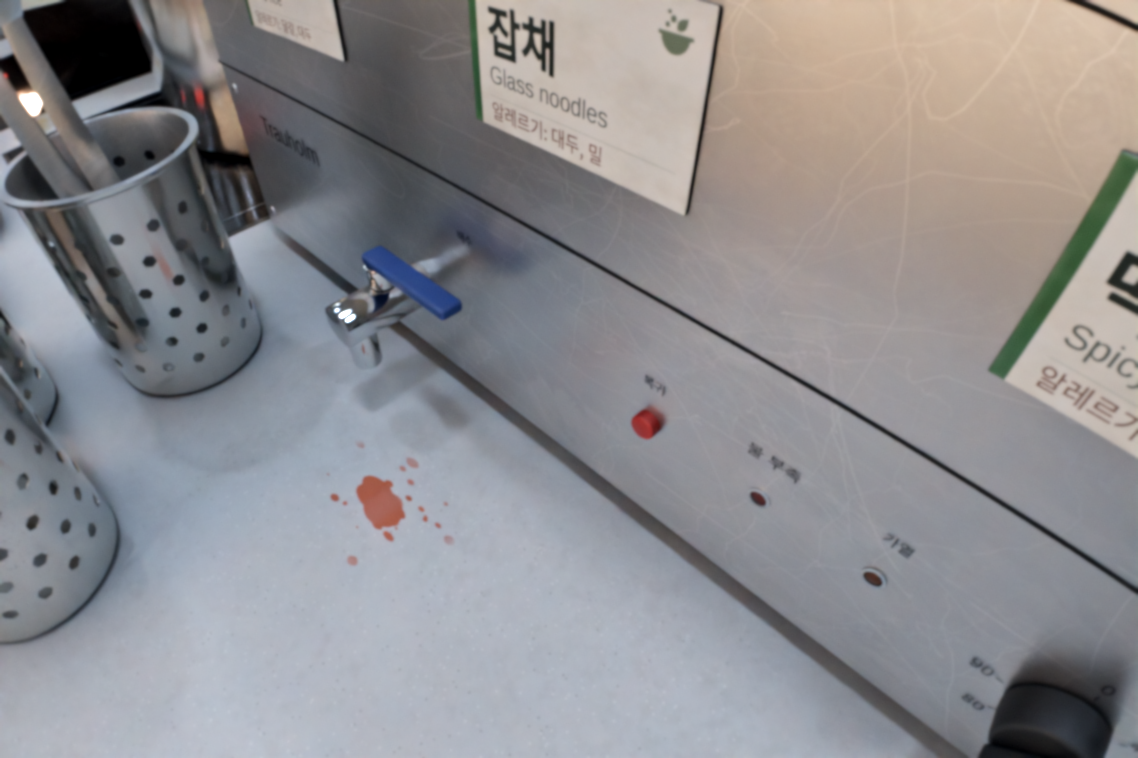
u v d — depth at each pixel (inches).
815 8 4.85
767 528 9.03
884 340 6.10
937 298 5.48
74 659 9.80
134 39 27.61
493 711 9.54
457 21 7.86
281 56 11.71
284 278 16.62
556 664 10.03
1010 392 5.42
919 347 5.87
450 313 10.41
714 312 7.52
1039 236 4.57
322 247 15.53
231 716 9.36
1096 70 3.69
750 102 5.74
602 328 9.24
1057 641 6.35
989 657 7.21
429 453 12.80
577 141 7.51
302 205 15.00
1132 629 5.58
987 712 7.70
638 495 11.12
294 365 14.45
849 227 5.73
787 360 7.12
